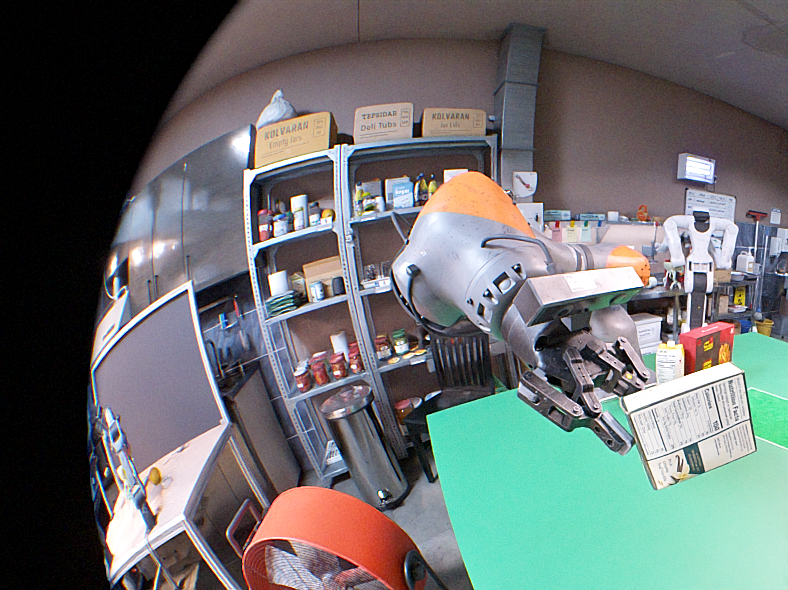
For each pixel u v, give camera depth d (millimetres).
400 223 1565
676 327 2980
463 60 1292
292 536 482
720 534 639
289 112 503
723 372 313
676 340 3041
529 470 728
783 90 2560
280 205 849
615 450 291
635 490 719
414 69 1093
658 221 2915
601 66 1999
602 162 2464
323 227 981
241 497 818
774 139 3728
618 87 2200
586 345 313
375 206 1261
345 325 1512
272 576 507
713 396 305
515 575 494
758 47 1809
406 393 2016
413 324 1903
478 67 1396
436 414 873
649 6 1293
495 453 761
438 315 288
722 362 1154
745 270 4075
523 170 1840
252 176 496
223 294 692
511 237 256
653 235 3169
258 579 453
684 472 319
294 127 571
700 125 2943
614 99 2237
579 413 270
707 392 300
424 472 1771
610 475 751
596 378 314
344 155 899
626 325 1057
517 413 932
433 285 266
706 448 319
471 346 1753
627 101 2323
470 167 1752
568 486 702
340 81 756
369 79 905
